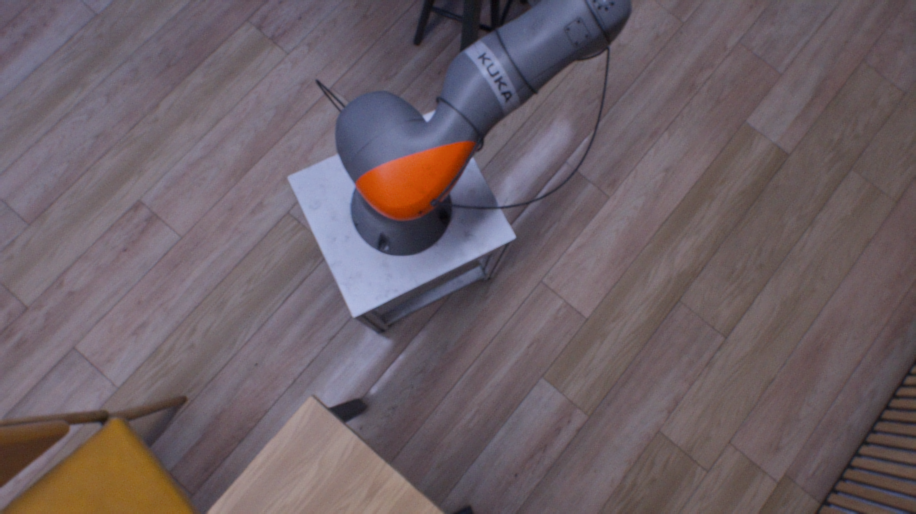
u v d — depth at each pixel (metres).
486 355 1.914
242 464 1.811
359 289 1.350
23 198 1.934
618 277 1.988
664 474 1.872
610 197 2.043
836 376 1.962
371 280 1.355
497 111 0.995
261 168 1.996
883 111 2.163
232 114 2.028
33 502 1.331
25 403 1.812
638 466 1.872
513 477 1.846
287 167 2.001
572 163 2.060
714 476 1.879
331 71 2.078
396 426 1.857
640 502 1.851
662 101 2.124
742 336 1.972
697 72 2.154
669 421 1.905
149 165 1.977
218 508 1.091
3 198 1.930
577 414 1.893
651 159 2.078
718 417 1.915
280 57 2.078
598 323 1.954
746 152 2.102
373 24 2.122
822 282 2.023
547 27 0.930
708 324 1.974
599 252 2.002
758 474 1.887
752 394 1.936
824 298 2.012
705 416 1.914
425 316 1.929
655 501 1.854
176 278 1.910
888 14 2.244
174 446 1.811
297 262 1.941
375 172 0.963
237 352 1.876
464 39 1.827
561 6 0.918
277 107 2.041
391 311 1.788
